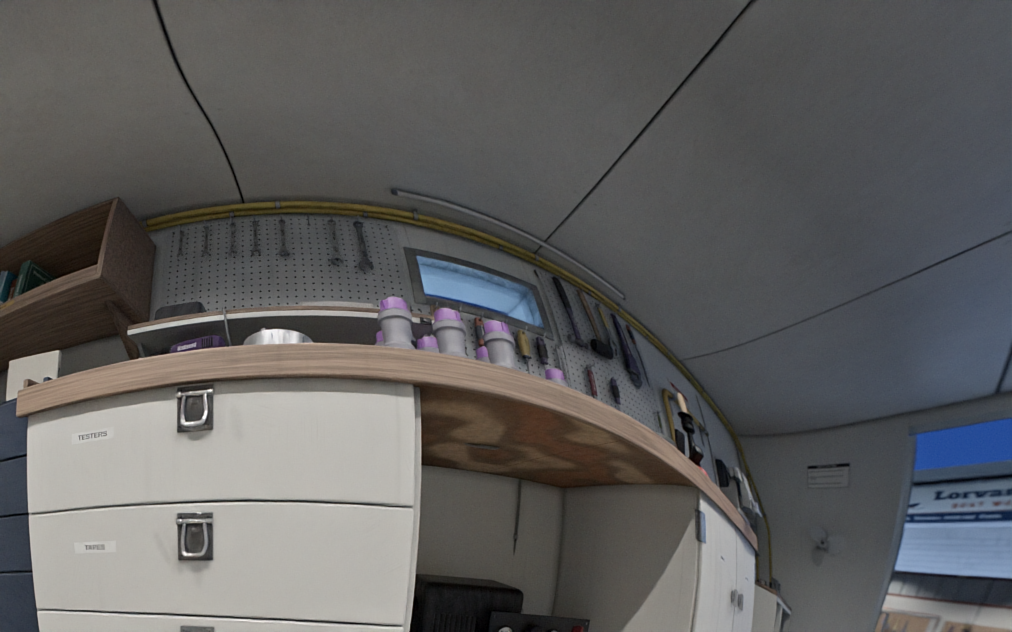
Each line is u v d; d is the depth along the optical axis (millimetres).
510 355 393
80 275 584
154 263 800
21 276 663
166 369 392
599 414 288
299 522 432
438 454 713
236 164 430
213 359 380
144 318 834
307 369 365
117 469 453
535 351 660
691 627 331
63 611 531
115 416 433
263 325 684
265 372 375
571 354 617
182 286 805
